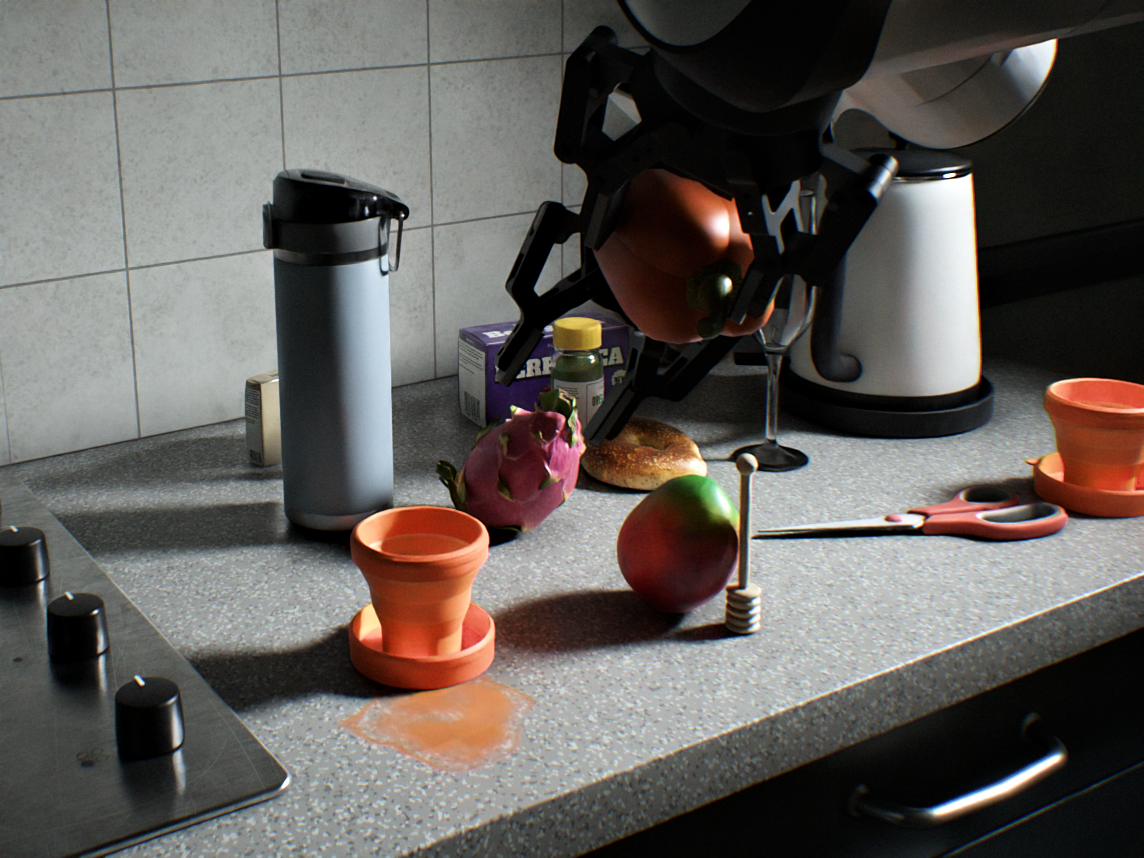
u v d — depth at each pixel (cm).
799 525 100.5
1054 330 183.3
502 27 132.5
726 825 82.5
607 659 82.7
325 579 94.4
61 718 77.2
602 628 86.5
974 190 170.4
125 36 115.2
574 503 105.7
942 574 92.1
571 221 81.1
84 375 119.2
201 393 124.8
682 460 107.6
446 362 136.9
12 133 112.3
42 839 66.7
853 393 118.4
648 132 58.7
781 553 96.0
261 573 95.7
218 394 125.6
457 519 84.7
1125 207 185.5
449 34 129.9
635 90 58.2
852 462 112.0
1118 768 101.9
